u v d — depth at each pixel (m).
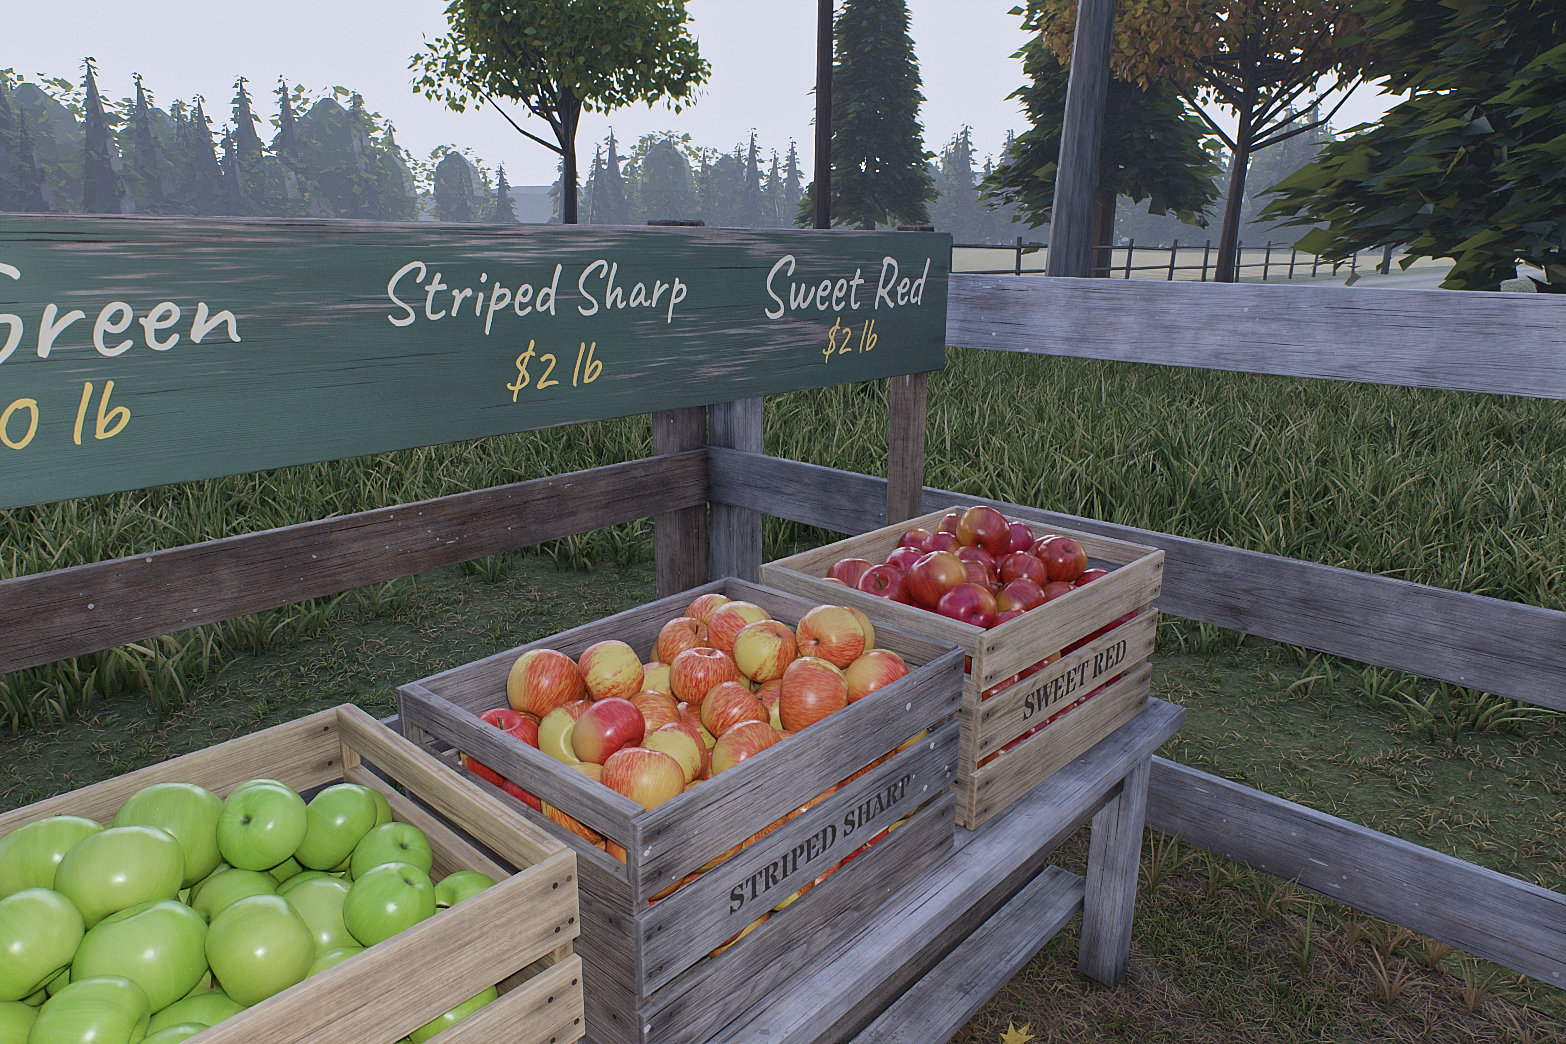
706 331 1.287
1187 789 1.867
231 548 1.759
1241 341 1.658
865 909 1.056
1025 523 1.611
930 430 5.339
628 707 0.942
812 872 0.969
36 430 0.788
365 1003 0.632
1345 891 1.711
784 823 0.951
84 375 0.804
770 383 1.392
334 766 0.965
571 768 0.850
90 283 0.796
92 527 3.596
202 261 0.851
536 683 1.003
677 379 1.266
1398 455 4.878
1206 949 1.699
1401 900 1.654
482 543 2.129
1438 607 1.540
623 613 1.208
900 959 1.029
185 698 2.567
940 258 1.634
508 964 0.710
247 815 0.766
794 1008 0.933
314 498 3.944
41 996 0.711
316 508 3.988
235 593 1.778
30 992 0.627
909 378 1.673
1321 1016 1.553
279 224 0.890
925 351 1.650
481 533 2.123
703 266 1.263
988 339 1.969
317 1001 0.607
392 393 0.995
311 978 0.609
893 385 1.697
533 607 3.213
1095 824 1.578
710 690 0.991
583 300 1.141
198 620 1.741
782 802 0.912
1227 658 2.860
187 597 1.721
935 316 1.653
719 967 0.886
